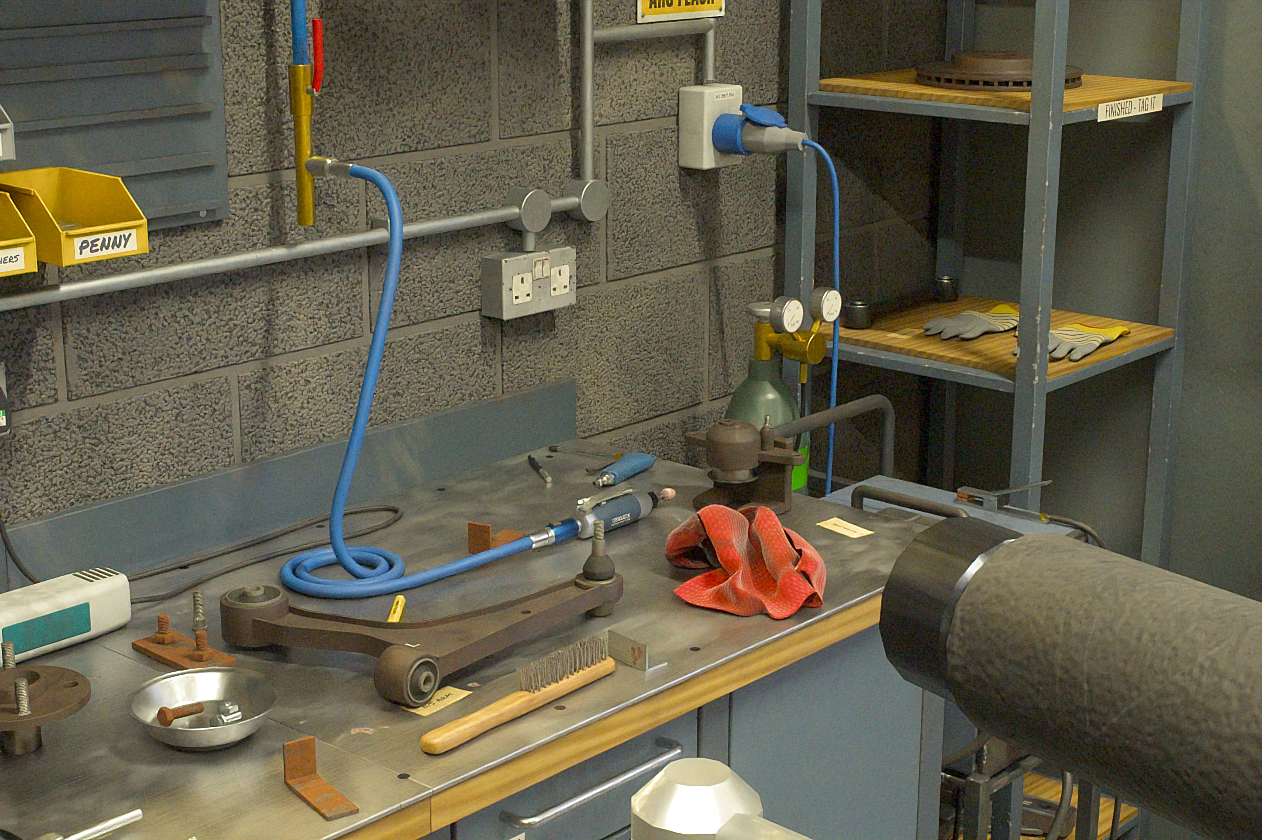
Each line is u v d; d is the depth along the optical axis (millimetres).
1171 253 3286
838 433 3513
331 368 2613
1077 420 3539
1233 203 3267
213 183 2405
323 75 2517
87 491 2363
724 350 3227
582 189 2857
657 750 2134
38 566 2307
